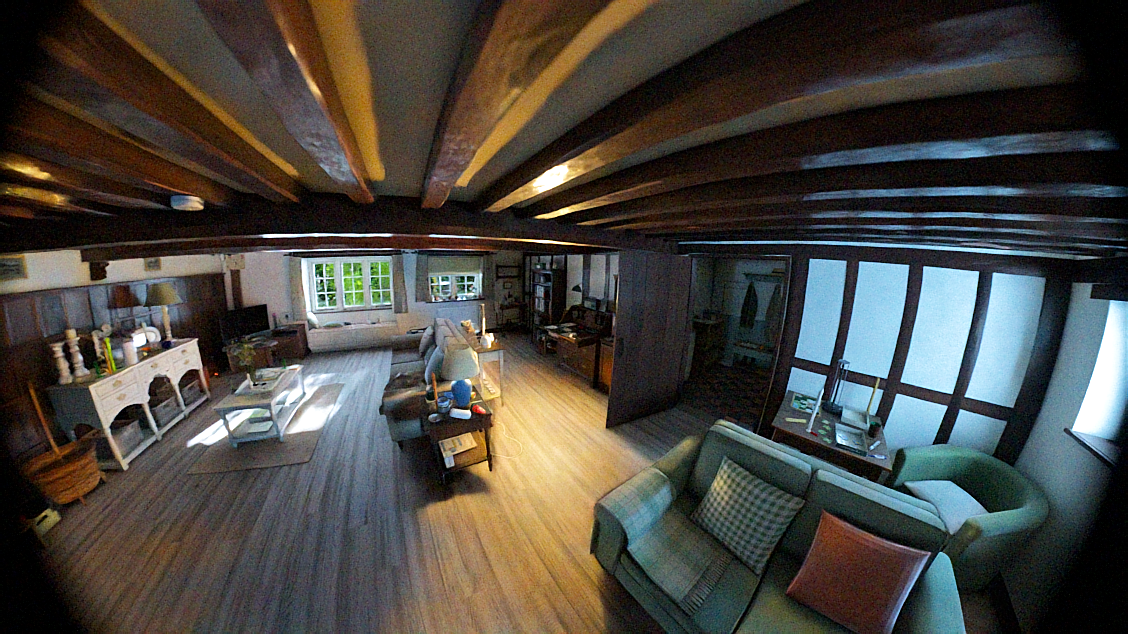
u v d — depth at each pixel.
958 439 0.641
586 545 1.229
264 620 0.433
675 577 0.717
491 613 0.805
